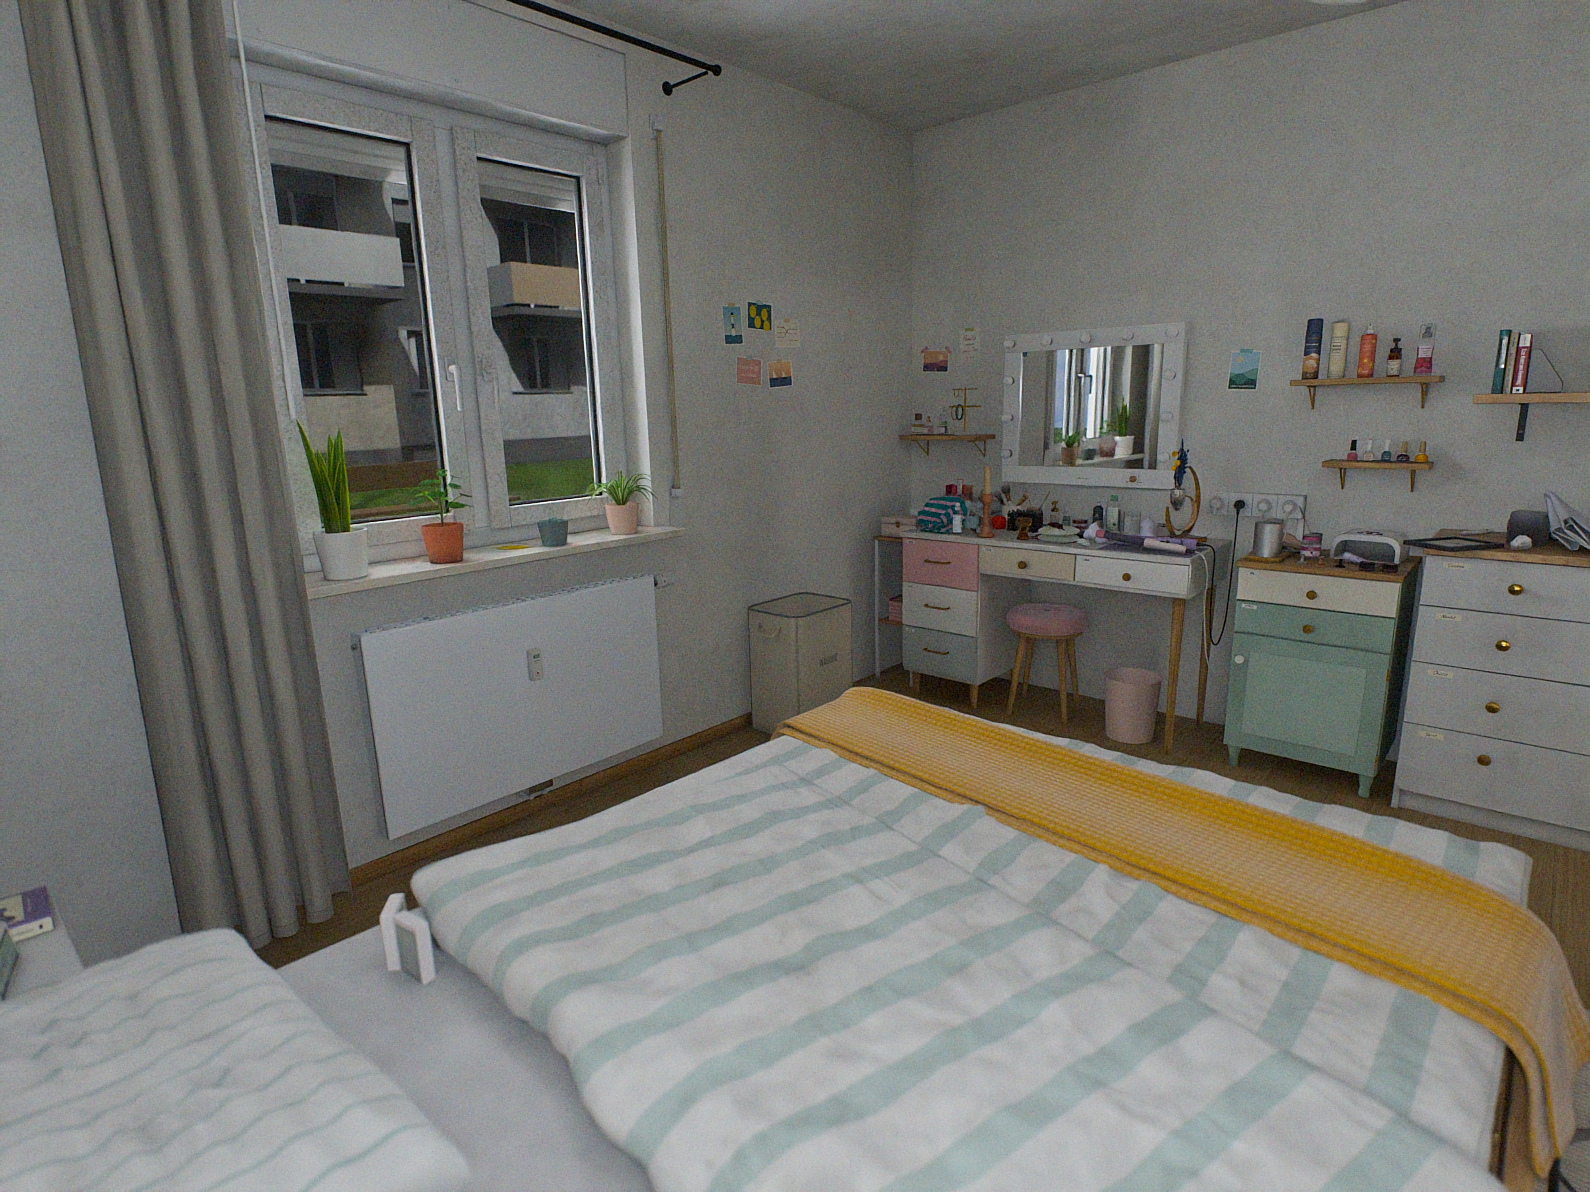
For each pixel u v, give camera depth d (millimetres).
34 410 1815
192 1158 755
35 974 1241
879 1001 1037
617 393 3067
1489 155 2631
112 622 1964
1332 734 2821
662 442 3089
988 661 3721
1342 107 2856
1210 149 3142
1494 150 2621
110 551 1944
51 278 1808
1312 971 1136
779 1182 790
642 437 3059
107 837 2008
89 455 1894
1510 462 2730
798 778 1679
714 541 3342
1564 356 2599
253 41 2024
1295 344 3073
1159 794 1587
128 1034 918
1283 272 3057
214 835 1971
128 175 1707
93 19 1629
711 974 1088
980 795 1620
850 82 3299
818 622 3382
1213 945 1190
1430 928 1185
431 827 2616
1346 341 2892
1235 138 3082
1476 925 1193
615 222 2951
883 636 4280
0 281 1749
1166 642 3577
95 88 1617
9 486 1801
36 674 1874
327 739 2138
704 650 3377
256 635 2062
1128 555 3109
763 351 3406
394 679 2359
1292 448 3138
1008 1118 856
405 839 2559
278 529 2066
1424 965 1104
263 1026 915
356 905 2364
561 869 1362
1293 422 3121
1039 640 3969
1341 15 2794
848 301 3752
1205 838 1445
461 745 2534
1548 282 2593
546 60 2578
